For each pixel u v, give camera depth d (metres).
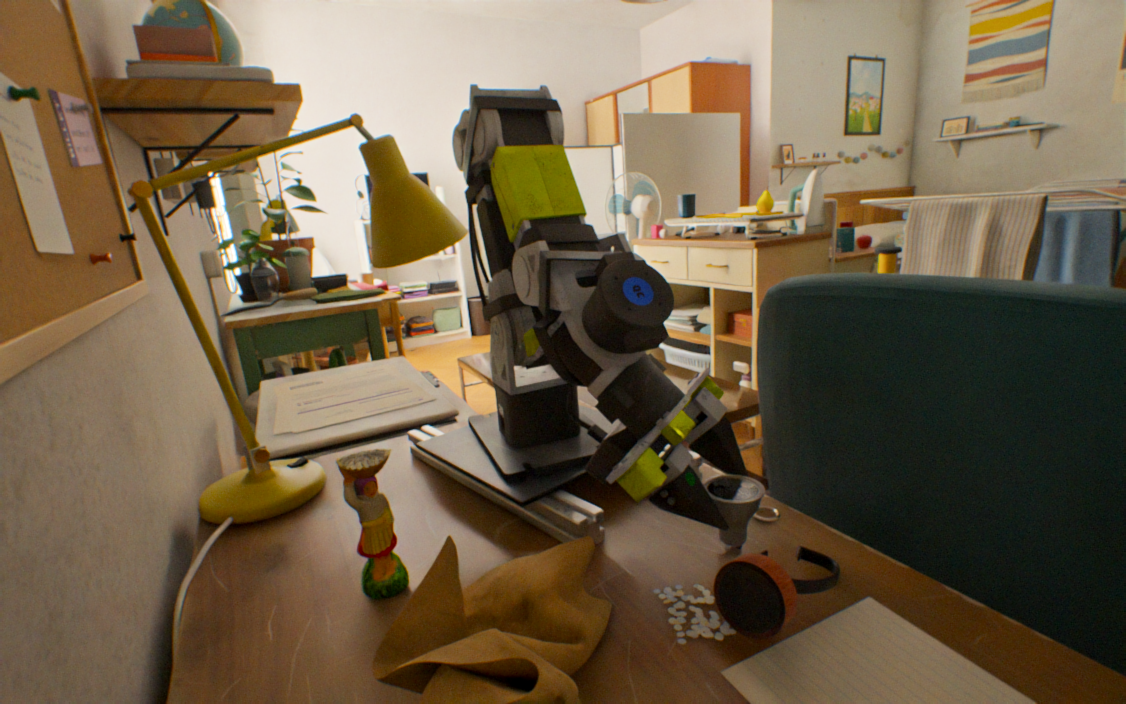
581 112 5.372
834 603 0.405
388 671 0.320
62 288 0.363
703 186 3.483
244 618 0.438
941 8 4.719
